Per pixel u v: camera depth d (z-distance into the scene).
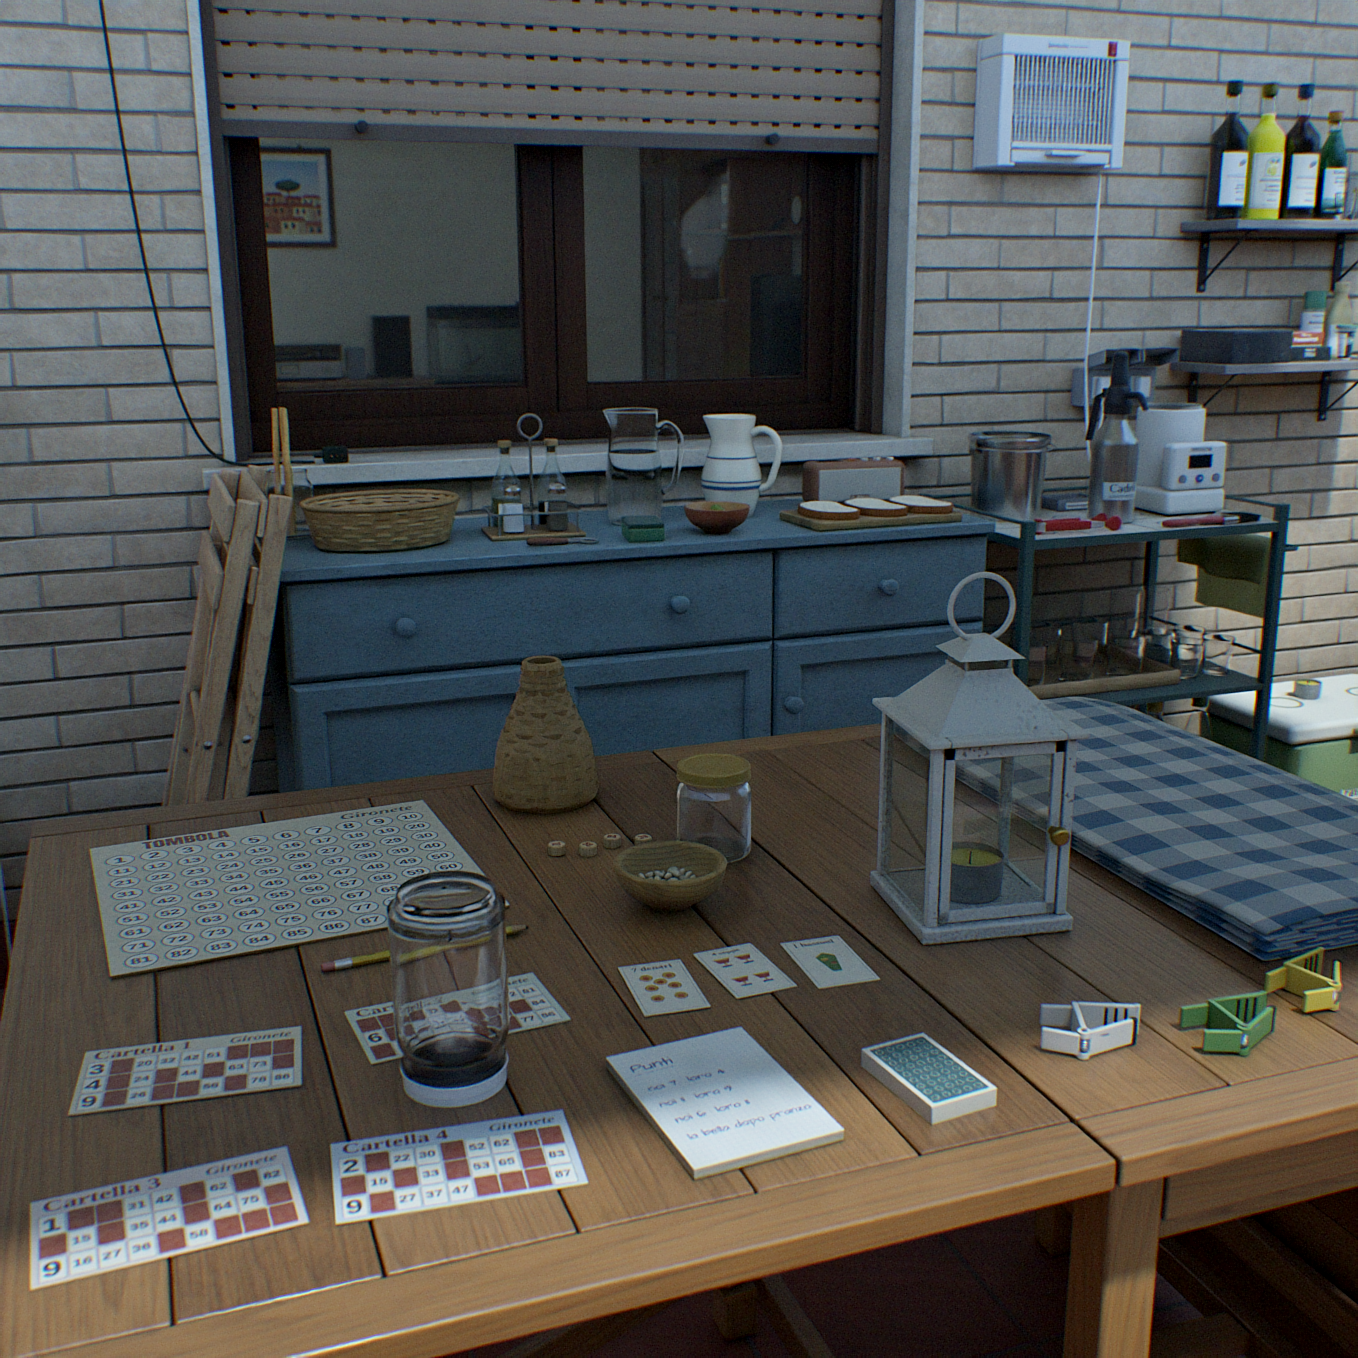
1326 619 3.684
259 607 2.301
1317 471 3.558
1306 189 3.227
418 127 2.745
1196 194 3.262
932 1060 1.014
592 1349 1.574
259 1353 0.759
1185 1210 1.053
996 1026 1.087
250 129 2.649
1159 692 3.027
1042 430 3.270
